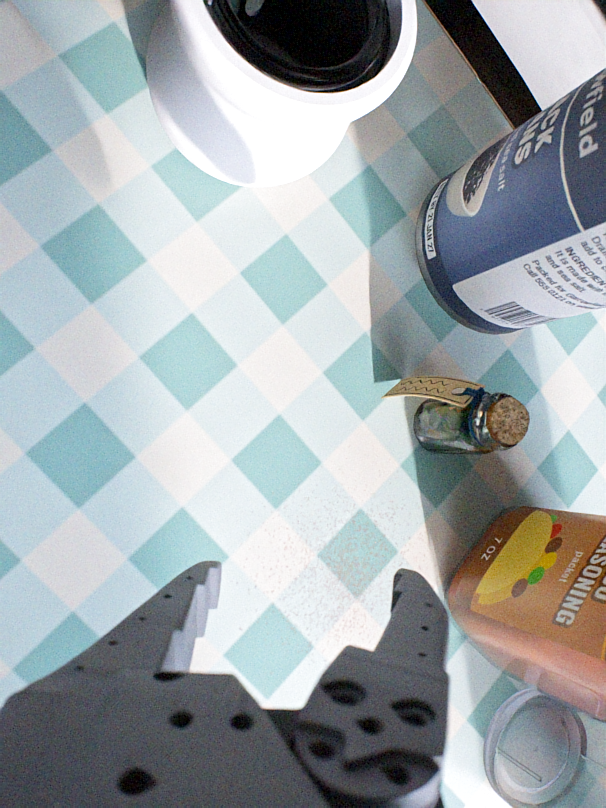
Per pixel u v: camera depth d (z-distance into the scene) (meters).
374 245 0.266
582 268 0.205
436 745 0.082
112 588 0.220
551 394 0.293
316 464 0.250
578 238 0.197
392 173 0.271
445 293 0.267
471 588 0.248
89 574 0.218
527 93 1.268
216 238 0.242
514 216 0.215
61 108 0.224
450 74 0.285
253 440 0.242
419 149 0.277
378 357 0.263
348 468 0.255
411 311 0.270
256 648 0.237
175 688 0.091
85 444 0.220
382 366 0.263
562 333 0.298
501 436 0.222
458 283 0.256
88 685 0.106
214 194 0.242
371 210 0.266
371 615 0.254
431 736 0.084
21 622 0.209
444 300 0.270
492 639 0.241
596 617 0.193
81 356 0.222
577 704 0.227
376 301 0.264
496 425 0.222
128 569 0.222
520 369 0.288
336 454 0.253
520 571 0.233
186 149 0.219
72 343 0.221
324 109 0.181
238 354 0.242
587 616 0.196
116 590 0.221
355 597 0.252
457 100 0.286
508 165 0.218
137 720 0.084
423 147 0.277
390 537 0.259
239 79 0.173
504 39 0.338
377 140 0.269
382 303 0.265
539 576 0.224
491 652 0.257
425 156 0.277
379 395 0.262
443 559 0.268
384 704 0.089
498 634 0.234
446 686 0.097
